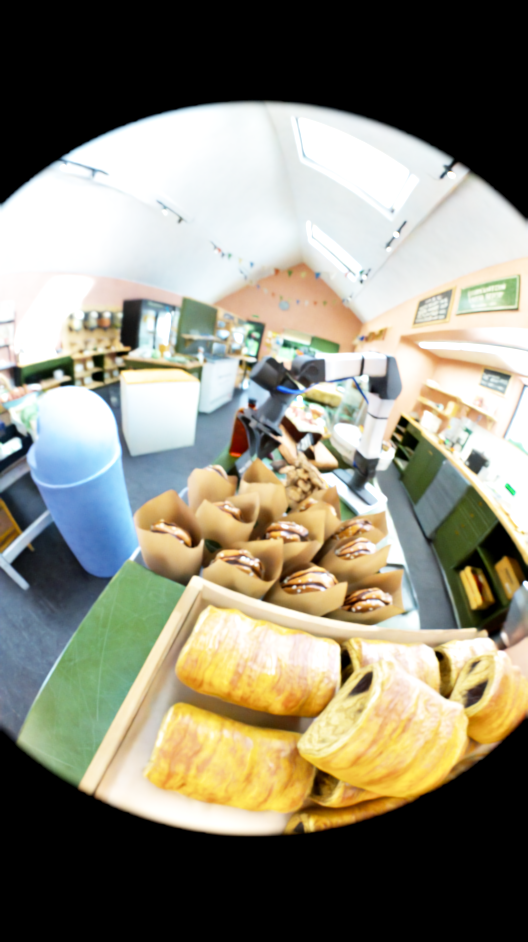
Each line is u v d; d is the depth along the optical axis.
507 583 0.763
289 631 0.124
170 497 0.264
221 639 0.108
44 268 1.246
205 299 6.391
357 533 0.362
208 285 5.375
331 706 0.072
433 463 2.234
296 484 0.538
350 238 2.337
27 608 0.592
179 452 2.317
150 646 0.144
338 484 0.722
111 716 0.070
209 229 2.624
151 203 1.282
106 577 1.009
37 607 0.639
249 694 0.081
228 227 2.738
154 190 1.024
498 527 1.053
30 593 0.674
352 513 0.628
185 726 0.058
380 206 1.089
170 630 0.134
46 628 0.580
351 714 0.055
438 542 1.791
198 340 3.294
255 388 5.786
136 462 1.990
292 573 0.289
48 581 0.803
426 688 0.052
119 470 0.890
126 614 0.162
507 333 0.730
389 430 4.003
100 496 0.768
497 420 1.522
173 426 2.203
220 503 0.329
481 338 1.186
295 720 0.090
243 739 0.057
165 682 0.100
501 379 1.409
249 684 0.085
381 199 0.946
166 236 2.354
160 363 2.452
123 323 3.707
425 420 2.827
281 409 0.470
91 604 0.836
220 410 3.694
